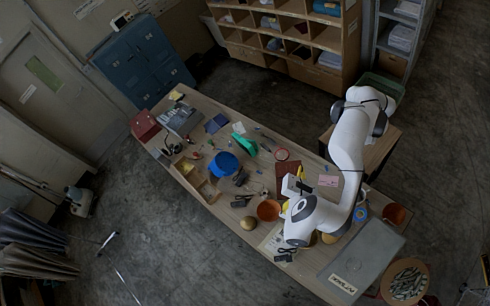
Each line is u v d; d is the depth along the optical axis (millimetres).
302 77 2522
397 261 1031
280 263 991
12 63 1536
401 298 890
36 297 1881
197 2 2711
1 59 1333
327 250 962
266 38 2516
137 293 1936
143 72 2351
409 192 1744
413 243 1519
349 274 700
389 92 2162
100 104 2692
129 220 2412
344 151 641
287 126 2457
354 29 1739
